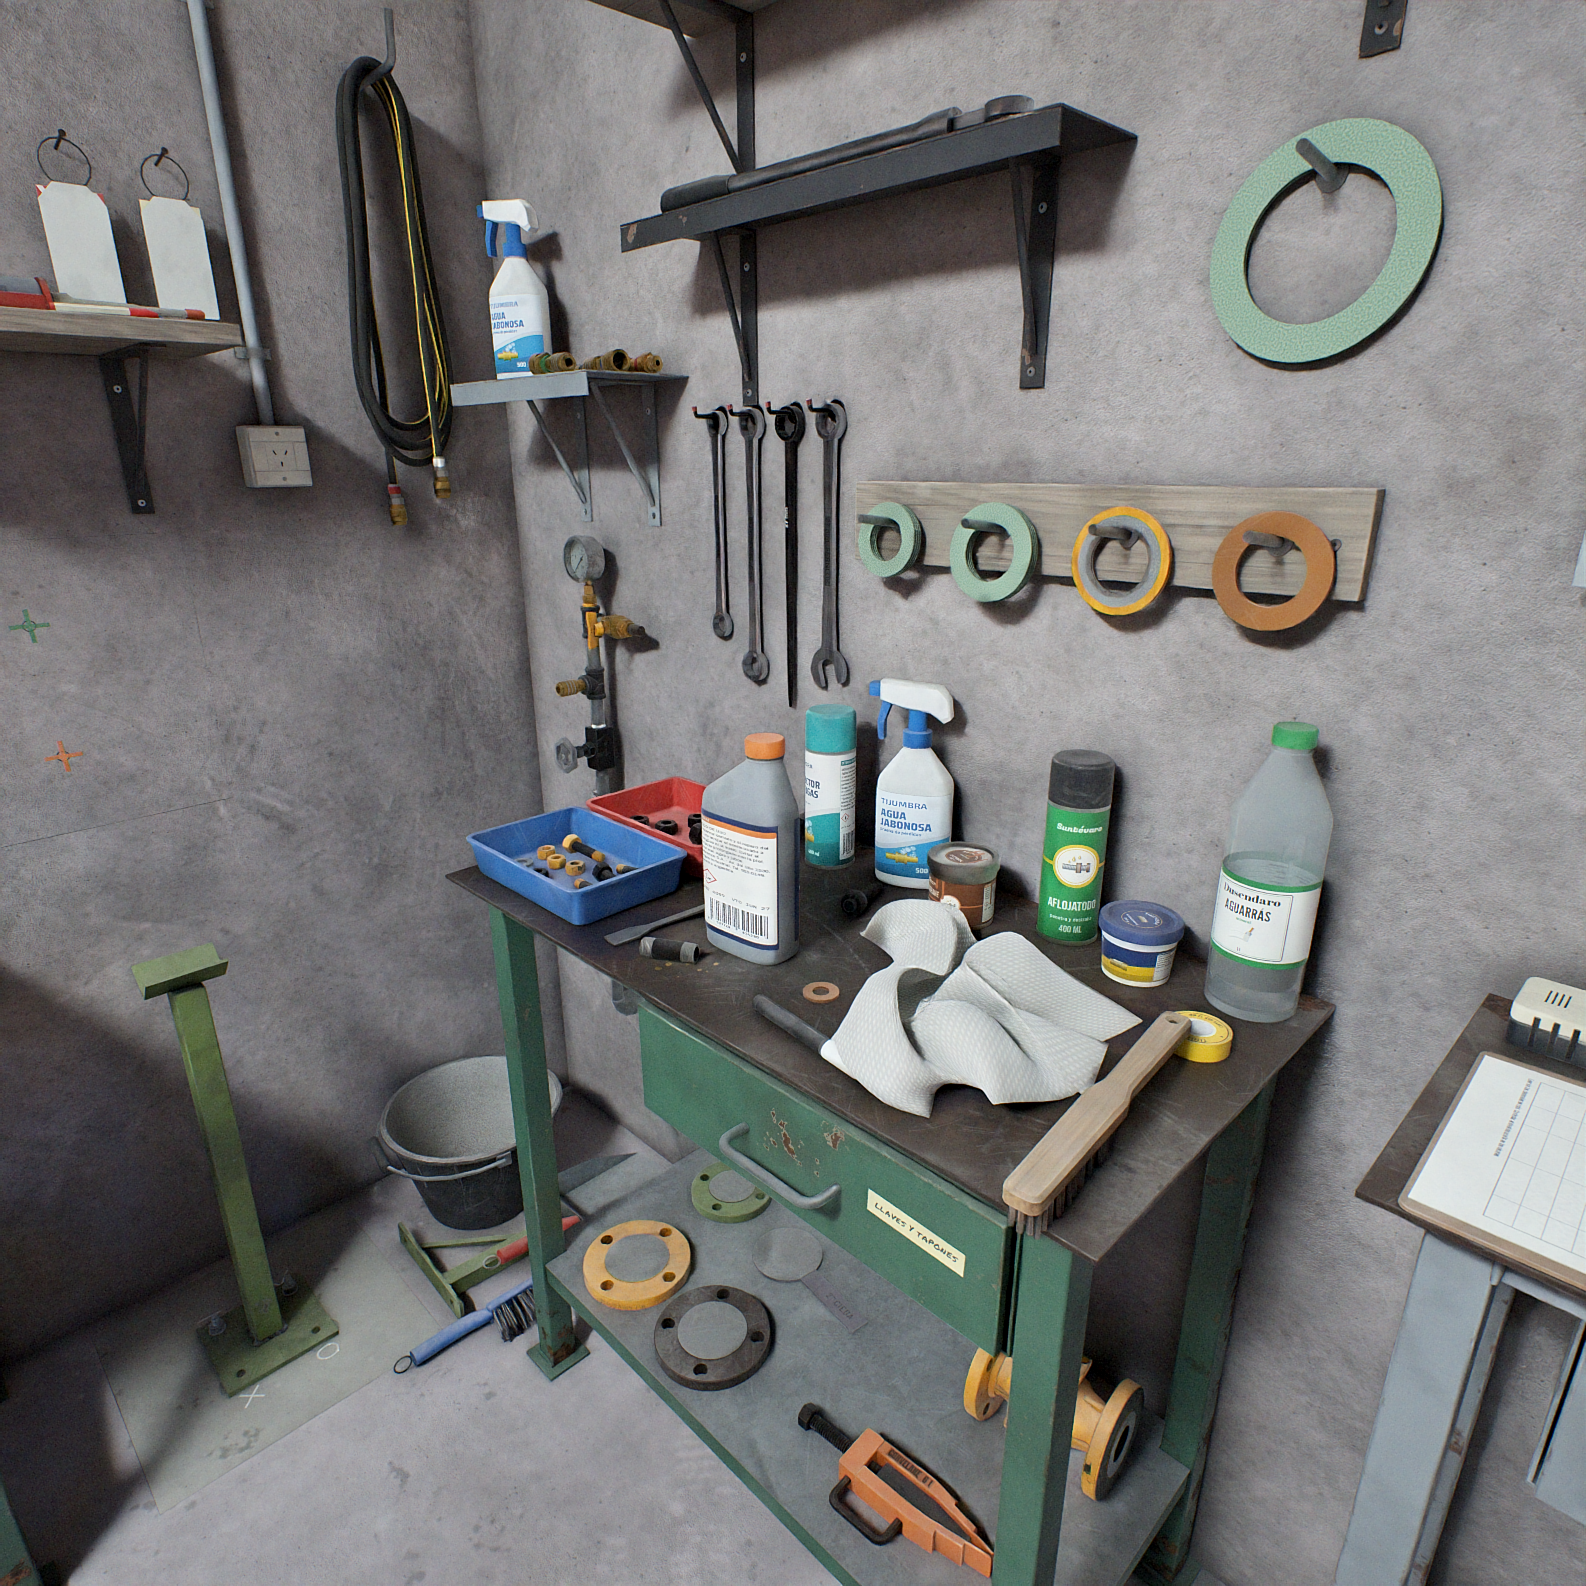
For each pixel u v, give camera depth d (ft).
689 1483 4.343
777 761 3.147
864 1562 3.404
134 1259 5.256
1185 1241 3.682
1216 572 2.915
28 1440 4.562
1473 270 2.416
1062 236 3.114
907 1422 3.896
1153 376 3.018
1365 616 2.763
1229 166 2.737
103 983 4.844
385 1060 6.022
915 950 3.154
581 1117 6.763
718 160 4.044
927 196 3.414
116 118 4.121
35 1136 4.793
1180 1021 2.755
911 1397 3.999
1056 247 3.136
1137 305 3.001
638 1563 4.031
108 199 4.164
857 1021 2.743
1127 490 3.093
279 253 4.643
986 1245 2.491
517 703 6.083
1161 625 3.186
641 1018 3.446
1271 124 2.643
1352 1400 3.356
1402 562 2.669
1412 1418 2.173
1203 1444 3.717
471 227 5.227
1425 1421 2.154
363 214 4.621
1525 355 2.385
